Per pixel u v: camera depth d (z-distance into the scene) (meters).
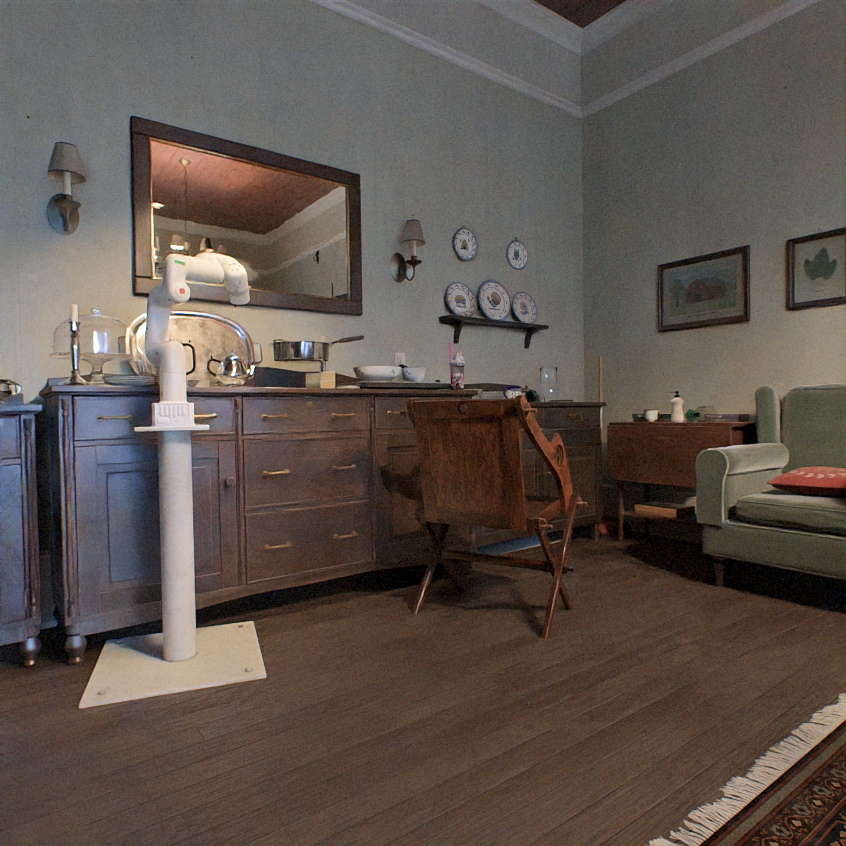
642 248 3.871
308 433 2.429
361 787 1.293
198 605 2.178
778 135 3.194
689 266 3.610
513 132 3.829
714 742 1.445
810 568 2.345
